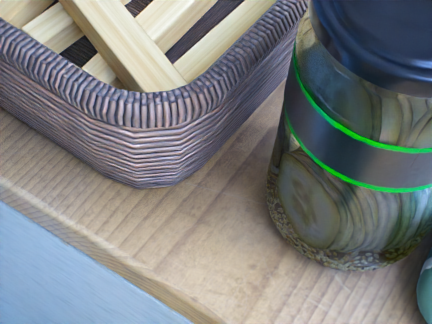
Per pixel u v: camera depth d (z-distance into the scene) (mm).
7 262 525
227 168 441
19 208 439
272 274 408
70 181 431
